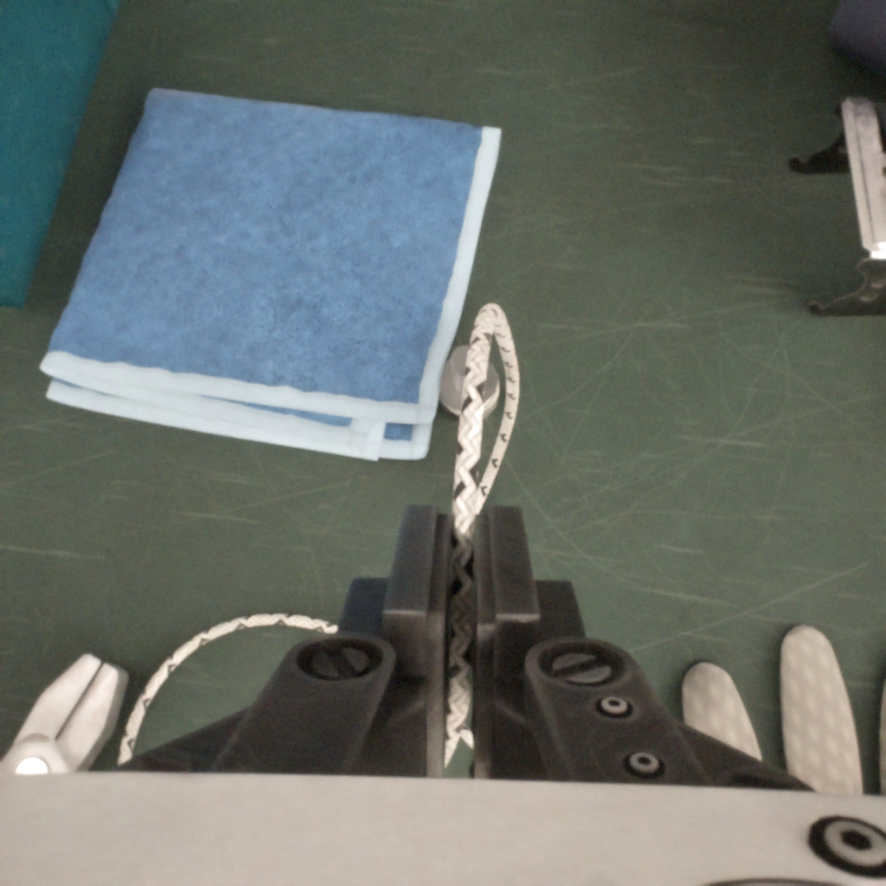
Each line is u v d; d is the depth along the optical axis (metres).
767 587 0.294
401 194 0.339
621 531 0.303
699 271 0.331
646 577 0.298
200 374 0.323
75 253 0.353
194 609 0.306
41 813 0.060
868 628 0.288
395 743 0.094
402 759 0.096
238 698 0.295
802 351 0.319
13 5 0.319
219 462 0.321
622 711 0.084
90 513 0.319
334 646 0.099
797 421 0.311
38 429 0.330
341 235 0.336
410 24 0.375
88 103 0.375
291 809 0.060
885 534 0.297
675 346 0.323
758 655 0.288
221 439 0.324
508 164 0.351
